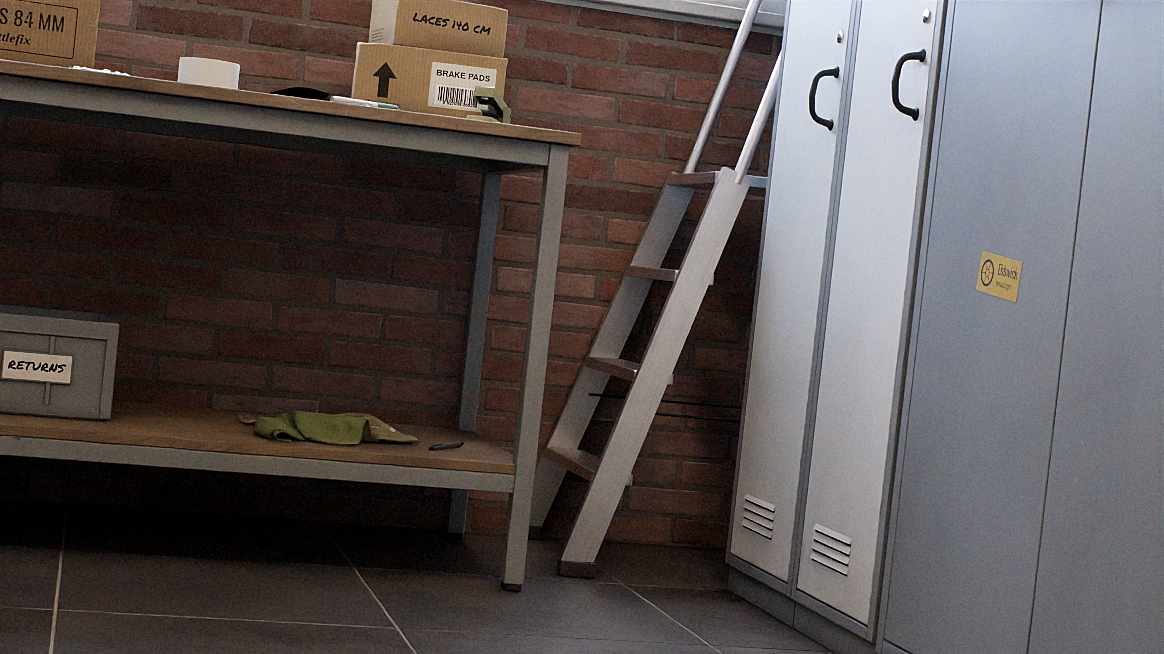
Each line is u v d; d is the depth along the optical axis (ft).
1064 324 7.681
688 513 12.957
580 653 9.004
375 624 9.165
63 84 9.721
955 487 8.479
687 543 12.972
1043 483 7.714
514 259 12.544
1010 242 8.198
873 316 9.551
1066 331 7.654
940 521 8.591
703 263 11.409
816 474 10.079
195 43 11.940
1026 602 7.754
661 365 11.335
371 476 10.245
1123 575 7.065
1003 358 8.156
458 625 9.366
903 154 9.388
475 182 12.447
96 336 10.311
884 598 9.094
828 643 9.781
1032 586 7.719
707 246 11.416
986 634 8.061
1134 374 7.127
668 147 12.777
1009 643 7.859
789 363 10.625
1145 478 6.984
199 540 11.071
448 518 12.161
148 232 11.929
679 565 12.104
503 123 10.275
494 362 12.550
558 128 12.581
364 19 12.203
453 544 11.963
